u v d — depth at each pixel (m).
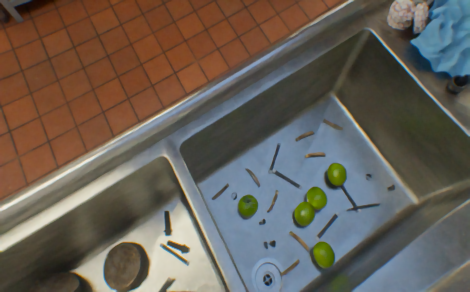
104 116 1.792
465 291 0.578
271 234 0.984
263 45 1.972
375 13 0.904
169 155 0.750
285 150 1.084
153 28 2.020
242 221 0.997
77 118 1.787
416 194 1.010
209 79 1.883
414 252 0.671
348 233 0.984
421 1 0.859
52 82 1.872
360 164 1.065
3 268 0.734
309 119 1.127
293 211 1.009
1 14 1.966
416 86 0.831
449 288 0.617
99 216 0.814
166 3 2.095
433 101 0.806
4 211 0.657
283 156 1.076
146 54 1.947
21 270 0.794
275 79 0.827
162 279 0.936
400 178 1.037
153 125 0.726
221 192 1.019
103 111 1.803
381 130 1.023
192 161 0.894
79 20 2.039
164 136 0.763
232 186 1.037
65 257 0.892
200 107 0.760
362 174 1.052
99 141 1.736
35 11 2.059
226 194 1.027
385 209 1.010
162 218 0.999
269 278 0.971
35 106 1.814
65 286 0.869
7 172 1.674
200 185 1.038
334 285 0.783
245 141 1.032
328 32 0.856
